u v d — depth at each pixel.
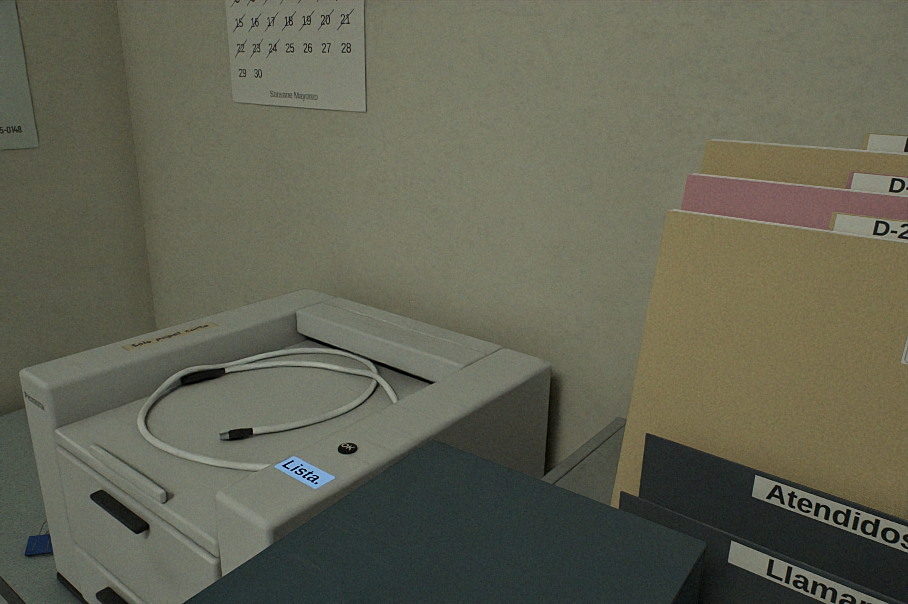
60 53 1.135
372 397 0.761
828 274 0.438
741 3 0.594
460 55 0.782
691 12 0.620
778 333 0.458
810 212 0.467
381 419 0.619
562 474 0.633
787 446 0.457
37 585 0.781
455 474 0.399
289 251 1.056
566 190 0.740
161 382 0.764
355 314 0.880
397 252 0.916
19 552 0.833
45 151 1.148
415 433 0.596
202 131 1.121
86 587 0.723
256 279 1.125
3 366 1.167
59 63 1.137
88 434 0.673
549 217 0.760
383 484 0.388
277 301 0.922
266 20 0.963
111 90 1.210
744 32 0.598
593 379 0.775
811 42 0.569
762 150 0.508
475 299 0.852
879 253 0.421
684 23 0.626
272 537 0.479
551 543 0.343
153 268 1.324
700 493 0.477
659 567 0.328
